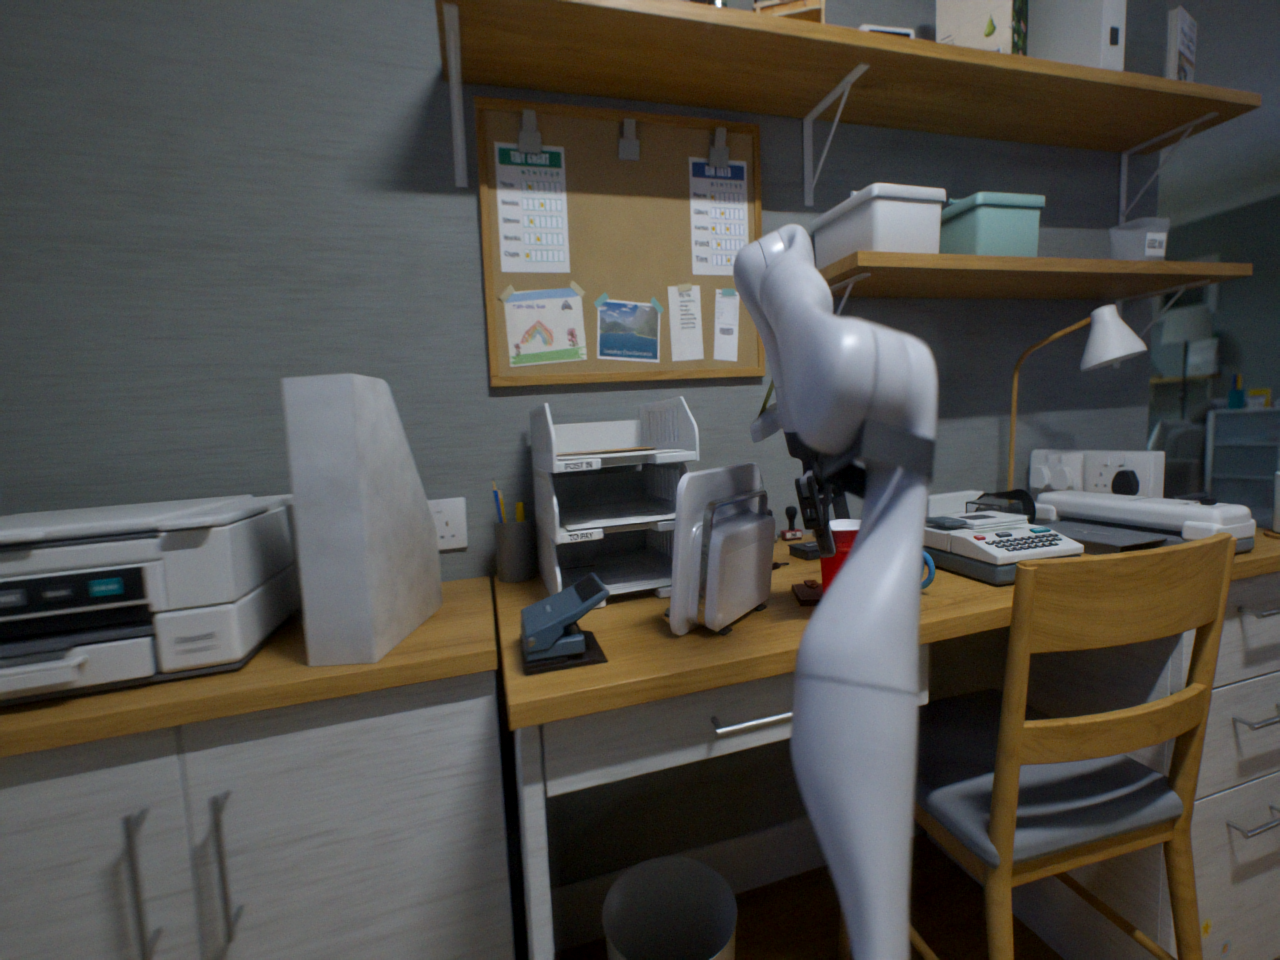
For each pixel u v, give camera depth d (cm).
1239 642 103.5
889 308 148.8
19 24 94.4
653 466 120.4
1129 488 136.3
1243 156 432.4
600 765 69.1
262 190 106.3
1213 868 106.3
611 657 73.4
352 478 74.0
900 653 40.6
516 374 121.3
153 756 69.8
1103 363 142.3
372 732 77.1
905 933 38.5
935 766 101.4
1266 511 145.9
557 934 133.4
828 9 137.3
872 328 45.3
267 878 74.7
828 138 129.5
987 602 84.6
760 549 85.5
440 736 79.8
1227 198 518.2
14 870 66.6
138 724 67.4
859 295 143.5
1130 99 138.5
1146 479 134.7
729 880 146.1
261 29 104.3
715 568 75.7
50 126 96.6
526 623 72.9
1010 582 91.6
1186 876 91.5
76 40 96.8
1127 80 132.4
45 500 100.3
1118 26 130.9
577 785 68.5
